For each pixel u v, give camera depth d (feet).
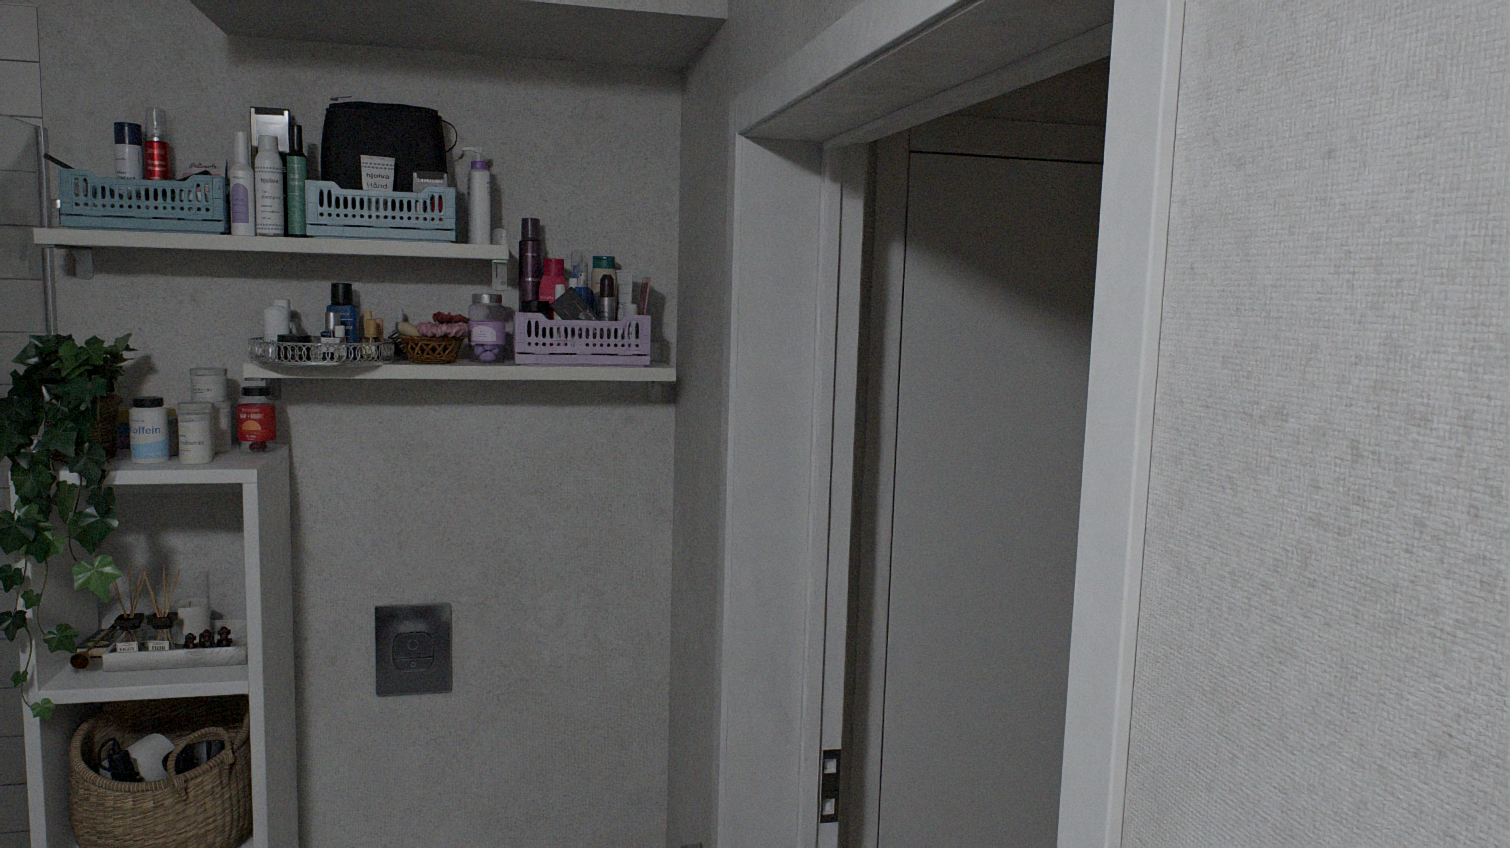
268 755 6.572
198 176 6.412
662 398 7.868
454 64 7.244
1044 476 7.037
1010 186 6.722
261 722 6.456
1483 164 1.430
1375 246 1.607
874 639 6.853
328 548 7.456
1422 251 1.525
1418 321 1.532
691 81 7.221
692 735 7.208
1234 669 1.915
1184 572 2.054
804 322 5.906
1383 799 1.593
